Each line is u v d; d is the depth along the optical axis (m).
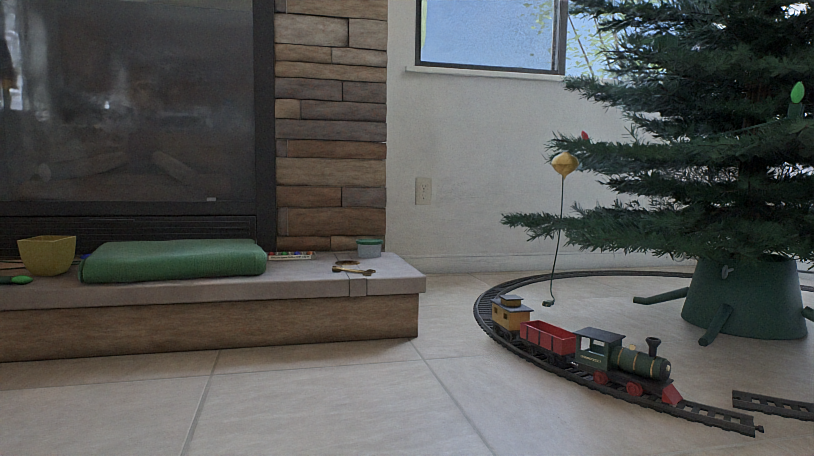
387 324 1.292
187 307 1.176
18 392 0.961
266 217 1.578
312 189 1.601
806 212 1.445
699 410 0.923
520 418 0.887
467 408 0.922
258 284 1.193
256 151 1.550
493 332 1.333
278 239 1.597
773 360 1.190
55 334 1.118
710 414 0.902
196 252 1.259
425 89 2.079
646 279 2.114
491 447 0.791
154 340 1.167
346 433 0.827
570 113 2.241
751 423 0.871
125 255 1.195
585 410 0.921
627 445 0.803
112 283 1.151
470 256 2.199
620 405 0.943
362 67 1.597
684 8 1.335
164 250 1.301
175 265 1.181
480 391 0.995
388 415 0.891
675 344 1.294
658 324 1.468
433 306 1.631
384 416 0.887
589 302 1.713
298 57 1.550
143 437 0.806
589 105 2.258
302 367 1.105
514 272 2.224
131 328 1.153
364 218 1.642
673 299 1.620
